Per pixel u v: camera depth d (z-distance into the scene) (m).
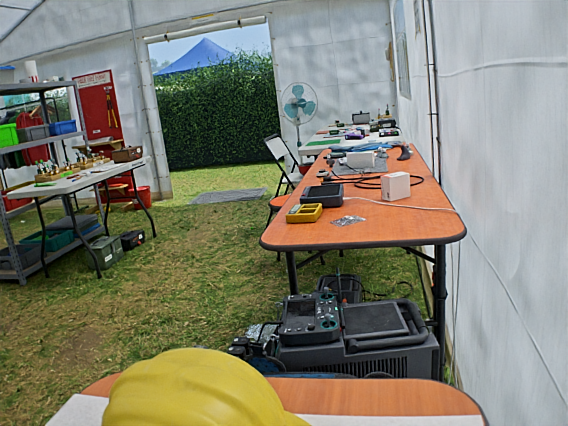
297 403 0.567
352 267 2.761
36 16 5.123
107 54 5.041
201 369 0.440
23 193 2.828
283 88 4.744
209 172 7.048
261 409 0.417
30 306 2.707
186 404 0.401
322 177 1.999
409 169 1.946
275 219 1.432
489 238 0.994
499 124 0.846
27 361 2.042
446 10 1.279
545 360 0.630
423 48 1.944
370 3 4.299
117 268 3.244
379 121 3.706
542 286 0.648
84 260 3.503
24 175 5.816
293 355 0.943
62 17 5.058
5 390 1.800
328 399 0.567
